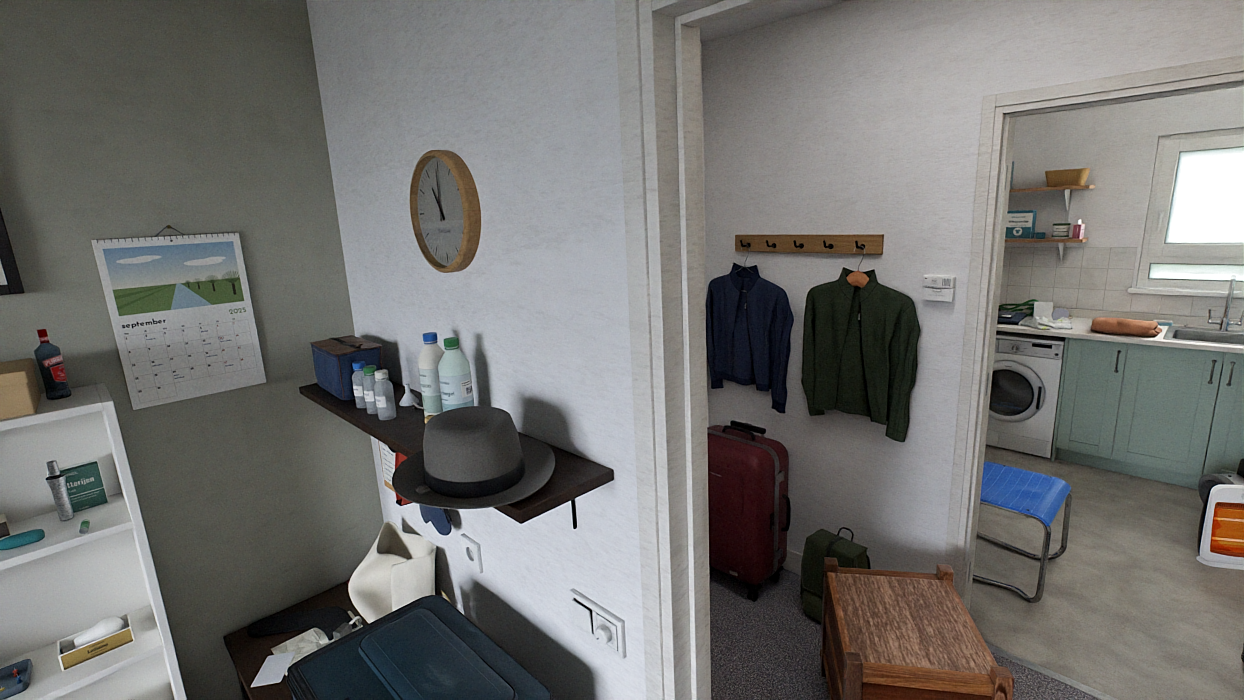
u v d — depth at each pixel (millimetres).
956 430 2322
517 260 1145
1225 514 2860
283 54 1618
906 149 2271
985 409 2377
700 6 794
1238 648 2393
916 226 2298
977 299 2183
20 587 1367
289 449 1753
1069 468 3976
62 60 1323
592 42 898
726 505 2783
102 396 1306
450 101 1210
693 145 881
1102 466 3941
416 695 1112
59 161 1338
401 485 1002
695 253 915
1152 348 3606
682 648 1046
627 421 1004
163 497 1549
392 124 1410
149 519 1534
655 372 929
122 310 1436
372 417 1390
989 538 3183
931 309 2315
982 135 2074
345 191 1692
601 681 1215
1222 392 3427
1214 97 3647
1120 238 4073
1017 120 4362
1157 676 2270
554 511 1219
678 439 962
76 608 1441
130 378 1462
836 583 2162
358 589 1733
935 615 1968
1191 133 3774
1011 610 2656
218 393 1608
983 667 1742
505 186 1128
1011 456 4200
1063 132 4186
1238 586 2753
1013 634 2512
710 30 2639
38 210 1324
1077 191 4191
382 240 1572
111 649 1377
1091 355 3831
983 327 2192
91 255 1394
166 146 1466
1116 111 3969
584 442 1101
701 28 2602
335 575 1896
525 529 1318
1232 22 1627
